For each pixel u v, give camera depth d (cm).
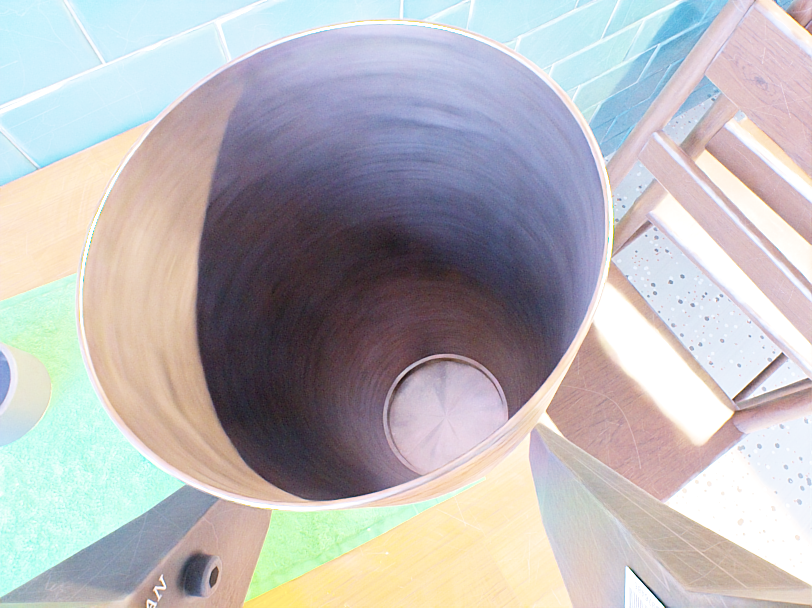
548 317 11.5
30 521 39.1
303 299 13.8
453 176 11.5
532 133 8.6
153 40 46.4
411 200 12.6
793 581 6.9
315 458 12.2
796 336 79.0
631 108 125.1
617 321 78.5
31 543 38.6
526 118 8.5
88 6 41.2
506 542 40.5
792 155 52.3
